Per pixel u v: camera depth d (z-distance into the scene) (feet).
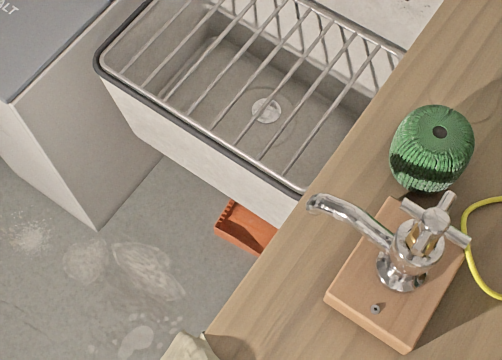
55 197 4.875
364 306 1.741
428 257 1.556
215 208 5.112
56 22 3.398
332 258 1.905
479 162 2.049
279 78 4.059
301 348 1.788
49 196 5.042
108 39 3.301
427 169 1.808
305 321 1.821
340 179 2.022
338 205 1.700
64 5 3.450
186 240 4.991
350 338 1.800
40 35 3.359
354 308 1.739
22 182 5.215
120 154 4.601
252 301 1.847
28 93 3.292
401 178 1.930
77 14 3.422
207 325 4.695
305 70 3.901
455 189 2.007
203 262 4.910
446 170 1.801
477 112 2.133
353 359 1.774
